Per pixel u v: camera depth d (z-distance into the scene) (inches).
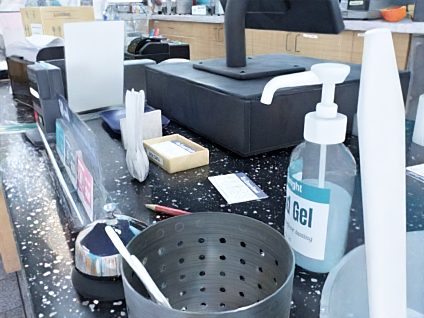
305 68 31.61
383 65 2.19
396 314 2.96
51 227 18.24
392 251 2.71
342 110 28.84
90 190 18.09
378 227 2.65
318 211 13.64
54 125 28.98
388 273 2.79
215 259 11.56
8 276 64.69
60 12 60.19
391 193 2.51
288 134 26.91
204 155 24.66
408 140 28.58
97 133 31.56
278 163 24.97
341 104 28.59
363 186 2.64
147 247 10.47
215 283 11.84
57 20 60.18
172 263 11.27
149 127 28.80
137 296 8.02
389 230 2.63
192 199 20.59
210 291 11.94
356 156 25.84
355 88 28.81
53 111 28.65
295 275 14.71
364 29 83.77
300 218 14.21
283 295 8.23
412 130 30.75
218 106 27.02
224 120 26.71
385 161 2.41
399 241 2.67
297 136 27.39
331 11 27.08
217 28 133.69
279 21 32.10
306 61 37.57
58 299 13.75
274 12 30.79
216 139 28.18
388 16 80.69
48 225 18.42
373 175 2.49
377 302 2.97
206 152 24.67
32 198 21.05
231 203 20.10
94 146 17.36
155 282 11.00
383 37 2.14
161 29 171.50
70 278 14.80
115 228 14.06
